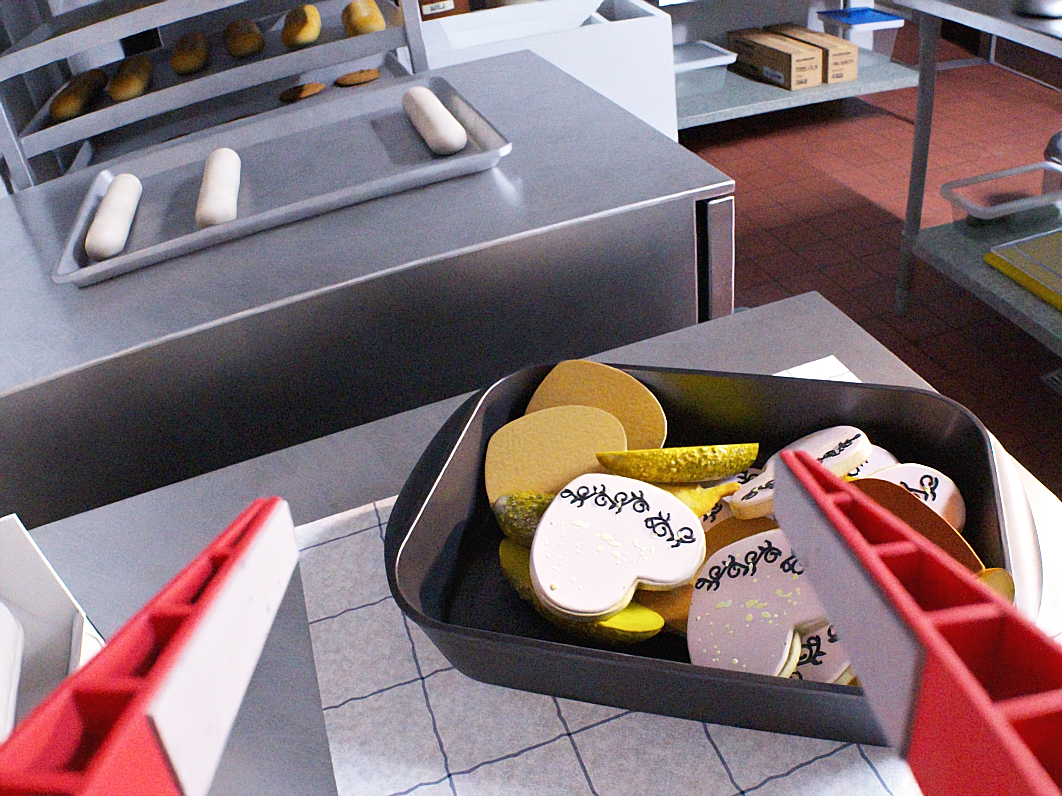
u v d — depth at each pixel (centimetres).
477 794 36.5
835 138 326.7
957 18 154.0
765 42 312.9
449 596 44.4
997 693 8.0
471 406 49.0
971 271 188.9
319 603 46.7
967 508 41.3
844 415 47.1
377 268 65.1
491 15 197.0
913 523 35.8
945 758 7.1
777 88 309.6
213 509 54.8
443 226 69.6
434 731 39.4
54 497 65.9
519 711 39.7
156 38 275.5
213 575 10.9
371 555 49.2
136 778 7.2
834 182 292.6
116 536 53.8
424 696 41.0
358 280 64.4
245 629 10.3
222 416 67.2
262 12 215.0
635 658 34.0
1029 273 180.5
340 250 68.8
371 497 53.8
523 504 44.7
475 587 45.5
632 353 62.7
